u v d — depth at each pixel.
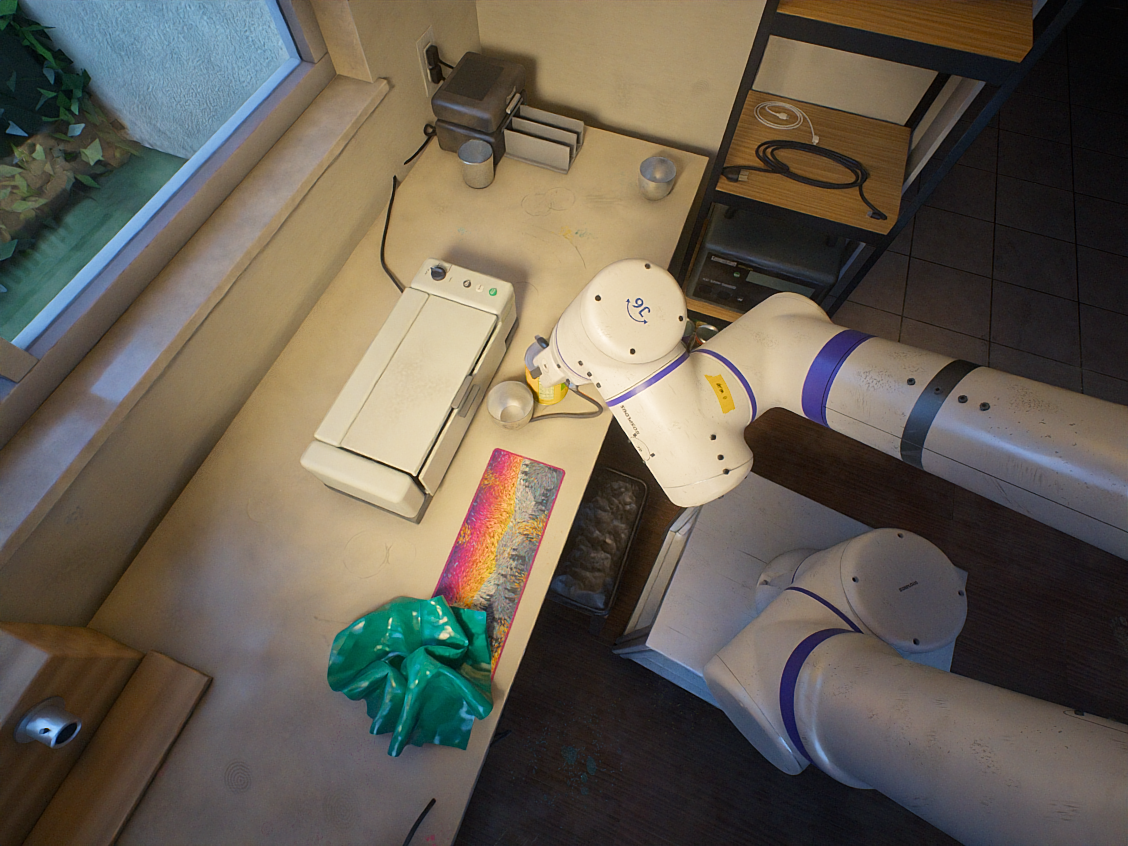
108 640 0.764
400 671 0.729
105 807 0.687
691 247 1.214
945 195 2.209
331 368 0.986
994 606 1.517
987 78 0.748
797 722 0.575
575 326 0.511
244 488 0.887
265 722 0.742
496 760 1.359
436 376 0.825
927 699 0.461
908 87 1.096
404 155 1.204
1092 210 2.173
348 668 0.747
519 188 1.185
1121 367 1.855
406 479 0.756
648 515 1.629
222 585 0.821
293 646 0.784
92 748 0.715
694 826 1.299
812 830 1.296
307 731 0.738
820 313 0.564
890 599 0.675
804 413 0.535
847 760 0.529
